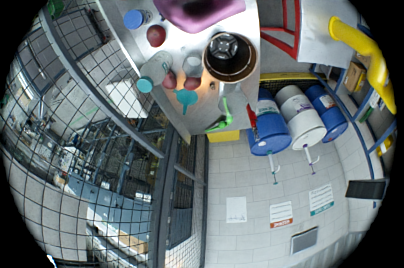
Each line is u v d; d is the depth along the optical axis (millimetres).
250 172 1309
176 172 1006
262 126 1004
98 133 1960
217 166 1488
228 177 1359
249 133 1152
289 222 772
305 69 1059
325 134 860
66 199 115
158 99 511
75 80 175
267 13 661
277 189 1070
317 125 771
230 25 299
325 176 856
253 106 618
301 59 314
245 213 1034
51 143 3135
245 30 306
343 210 411
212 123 770
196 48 386
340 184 655
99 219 1290
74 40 439
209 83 521
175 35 342
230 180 1329
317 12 117
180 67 458
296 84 1158
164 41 336
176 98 607
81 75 177
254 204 1066
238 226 965
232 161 1468
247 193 1171
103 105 257
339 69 617
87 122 2411
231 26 302
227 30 317
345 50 155
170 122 687
